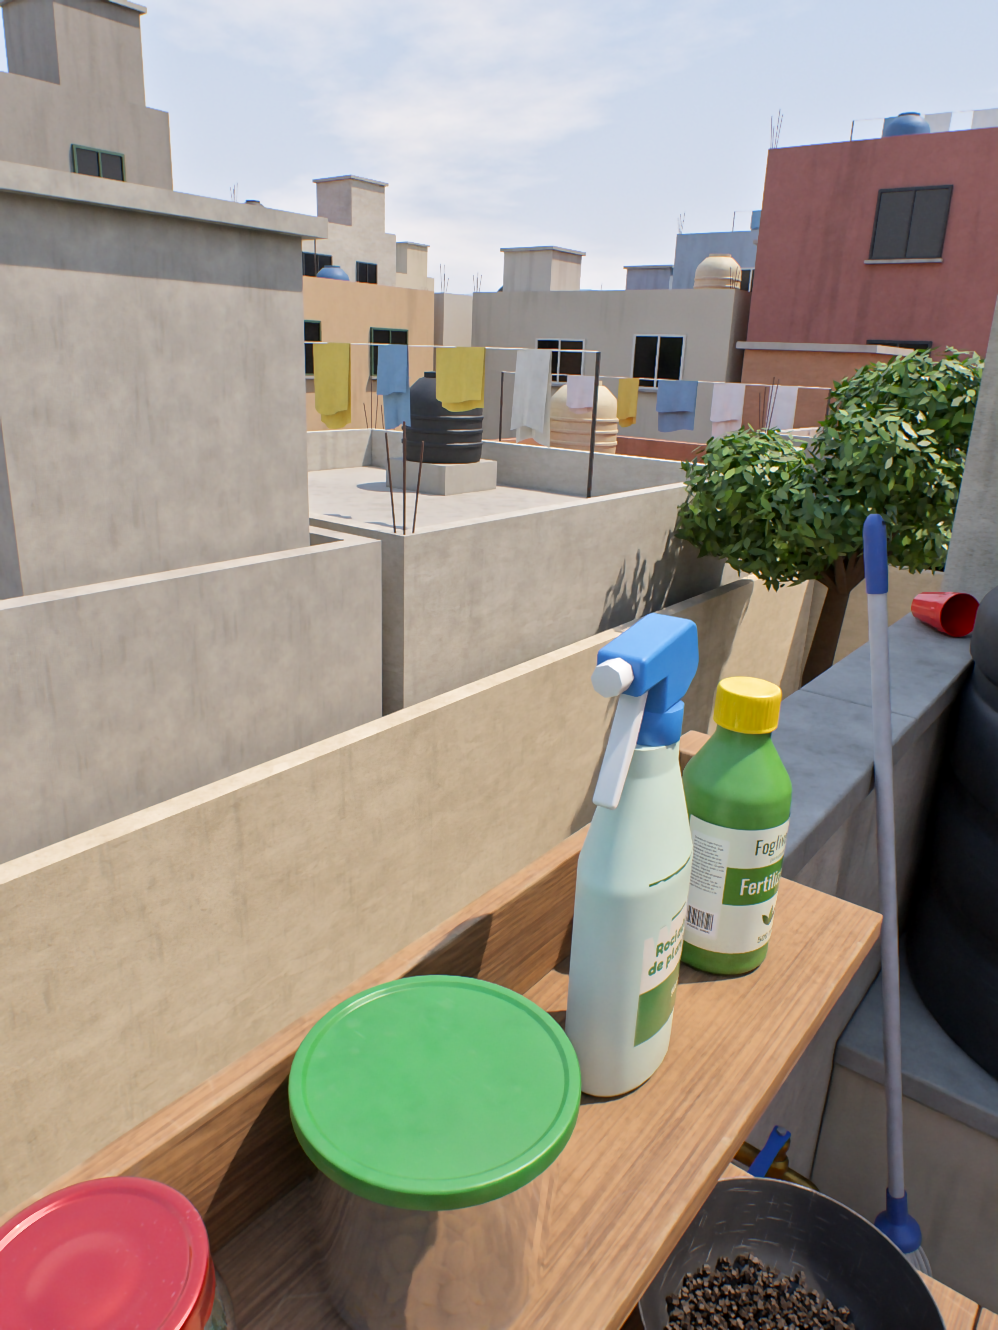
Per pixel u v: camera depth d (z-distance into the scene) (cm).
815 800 110.7
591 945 46.1
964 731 156.6
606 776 42.8
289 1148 42.0
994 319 193.3
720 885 56.9
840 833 123.8
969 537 206.2
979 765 149.7
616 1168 44.8
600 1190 43.5
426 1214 37.7
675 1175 44.5
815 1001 57.2
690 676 46.1
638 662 40.4
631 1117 47.9
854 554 769.9
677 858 46.3
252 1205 40.8
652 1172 44.6
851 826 128.1
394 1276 35.7
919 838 177.7
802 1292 68.6
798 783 115.1
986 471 201.0
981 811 151.1
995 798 145.1
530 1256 36.9
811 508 655.3
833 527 658.7
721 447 769.8
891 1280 65.6
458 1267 35.5
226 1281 38.5
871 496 654.8
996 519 201.9
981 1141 145.4
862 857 138.9
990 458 199.9
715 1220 70.9
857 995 163.2
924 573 1018.8
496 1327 37.1
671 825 45.8
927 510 733.4
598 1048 47.7
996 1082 148.0
